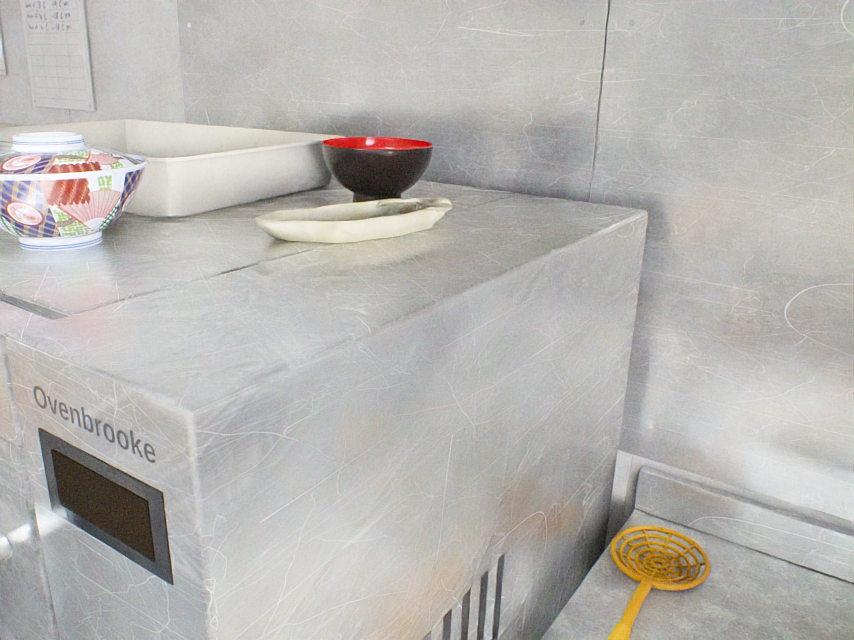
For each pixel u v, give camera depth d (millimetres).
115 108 1382
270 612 392
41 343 384
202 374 353
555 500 750
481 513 599
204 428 325
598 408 807
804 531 841
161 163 660
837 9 706
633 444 953
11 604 497
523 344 599
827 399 805
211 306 450
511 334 576
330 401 398
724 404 872
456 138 982
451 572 575
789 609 784
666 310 882
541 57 887
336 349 396
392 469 467
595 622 760
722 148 799
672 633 747
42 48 1454
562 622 758
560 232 687
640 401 932
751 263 813
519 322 584
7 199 516
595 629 750
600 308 743
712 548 884
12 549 470
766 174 781
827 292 777
